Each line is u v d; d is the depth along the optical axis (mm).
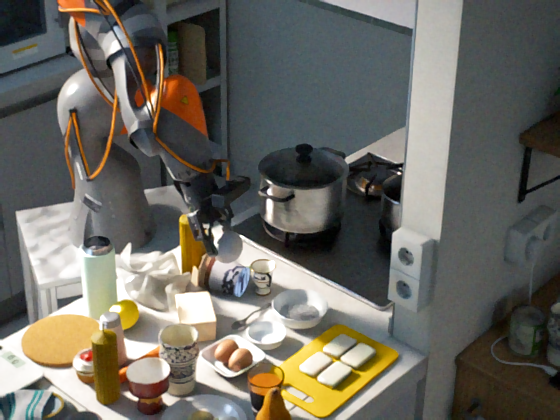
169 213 2939
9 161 3514
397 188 2640
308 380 2138
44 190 3670
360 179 2876
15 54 3485
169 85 2205
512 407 2279
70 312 2342
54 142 3634
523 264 2451
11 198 3571
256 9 4365
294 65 4324
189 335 2104
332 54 4162
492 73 2041
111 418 2041
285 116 4462
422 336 2222
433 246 2114
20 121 3495
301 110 4385
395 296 2177
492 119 2102
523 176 2281
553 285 2574
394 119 4057
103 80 2546
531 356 2324
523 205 2346
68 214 2926
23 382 2102
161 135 2194
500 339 2377
